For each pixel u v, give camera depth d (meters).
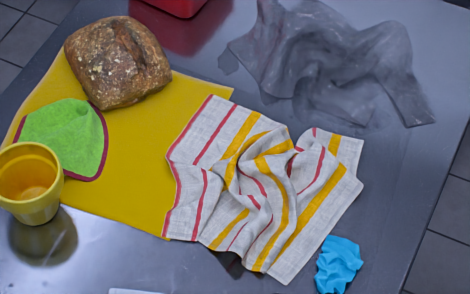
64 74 1.422
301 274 1.212
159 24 1.494
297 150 1.321
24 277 1.202
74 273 1.207
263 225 1.215
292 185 1.247
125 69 1.337
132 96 1.354
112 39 1.347
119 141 1.343
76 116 1.358
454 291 2.194
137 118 1.370
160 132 1.355
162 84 1.373
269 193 1.280
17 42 2.677
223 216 1.264
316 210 1.272
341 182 1.282
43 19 2.737
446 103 1.400
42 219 1.235
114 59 1.337
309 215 1.267
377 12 1.520
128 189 1.290
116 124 1.363
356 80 1.426
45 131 1.348
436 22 1.508
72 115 1.356
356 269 1.218
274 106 1.390
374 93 1.410
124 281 1.201
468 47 1.474
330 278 1.202
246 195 1.239
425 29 1.497
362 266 1.221
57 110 1.355
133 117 1.371
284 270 1.213
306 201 1.271
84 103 1.347
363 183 1.305
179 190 1.288
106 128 1.354
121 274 1.207
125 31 1.372
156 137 1.349
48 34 2.699
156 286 1.197
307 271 1.215
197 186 1.283
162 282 1.201
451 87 1.420
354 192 1.281
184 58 1.449
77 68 1.369
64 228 1.250
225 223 1.256
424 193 1.296
